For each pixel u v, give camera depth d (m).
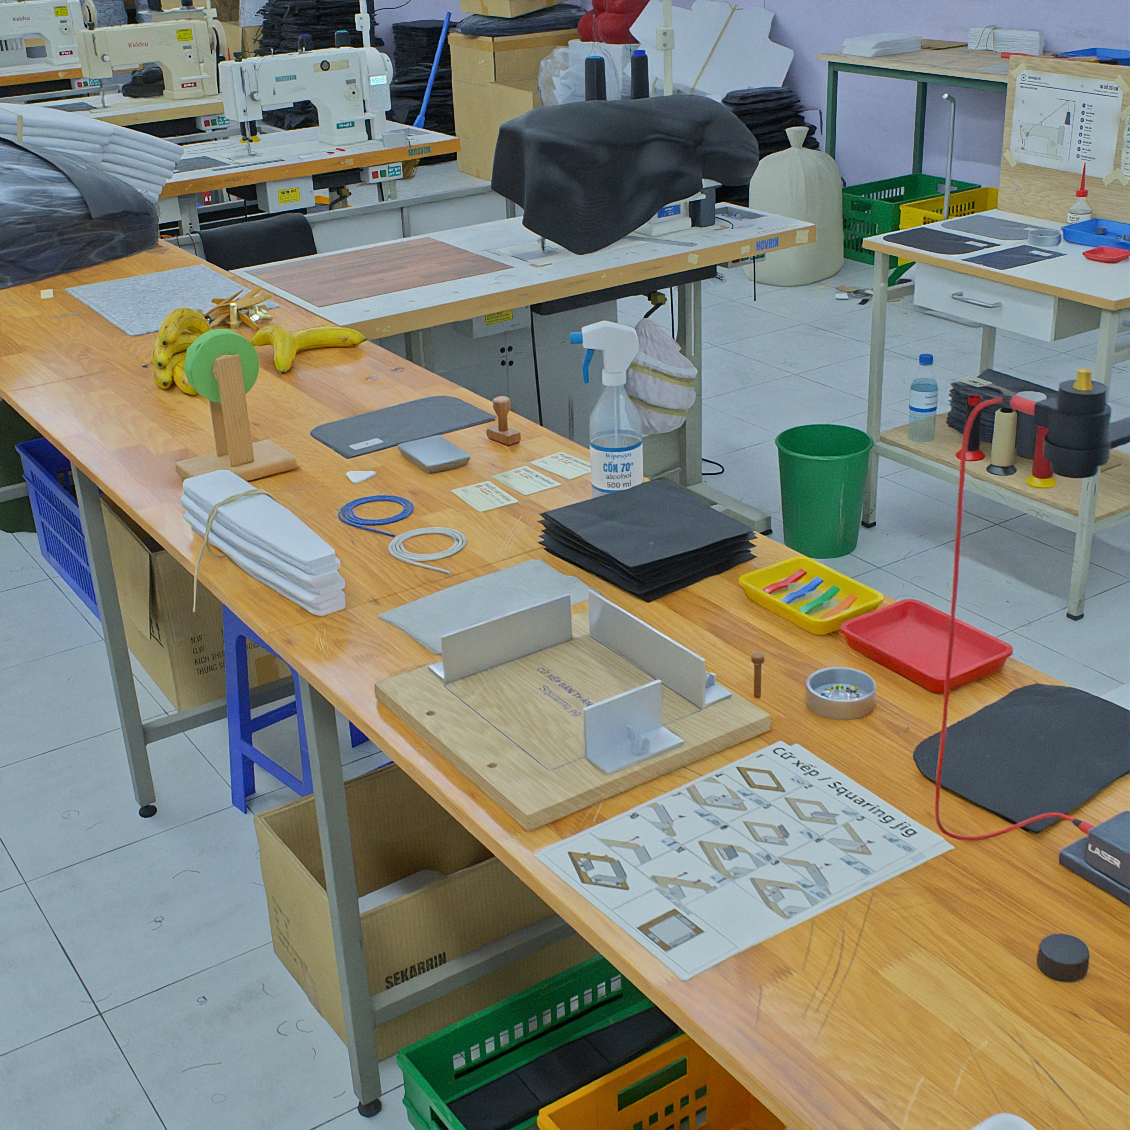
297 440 2.324
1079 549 3.228
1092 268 3.176
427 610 1.780
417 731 1.528
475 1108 2.065
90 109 5.554
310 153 4.561
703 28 6.830
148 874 2.606
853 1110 1.060
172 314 2.594
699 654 1.662
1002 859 1.310
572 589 1.812
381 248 3.423
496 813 1.404
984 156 6.173
